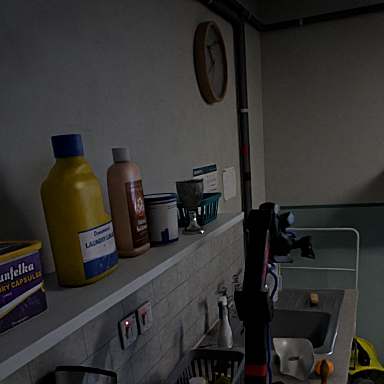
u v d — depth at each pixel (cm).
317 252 296.9
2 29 85.7
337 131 267.6
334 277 298.5
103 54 117.2
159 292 152.4
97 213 89.1
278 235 127.6
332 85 260.2
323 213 286.8
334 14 243.6
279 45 262.9
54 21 99.2
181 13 161.0
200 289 189.0
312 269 302.0
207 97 184.7
